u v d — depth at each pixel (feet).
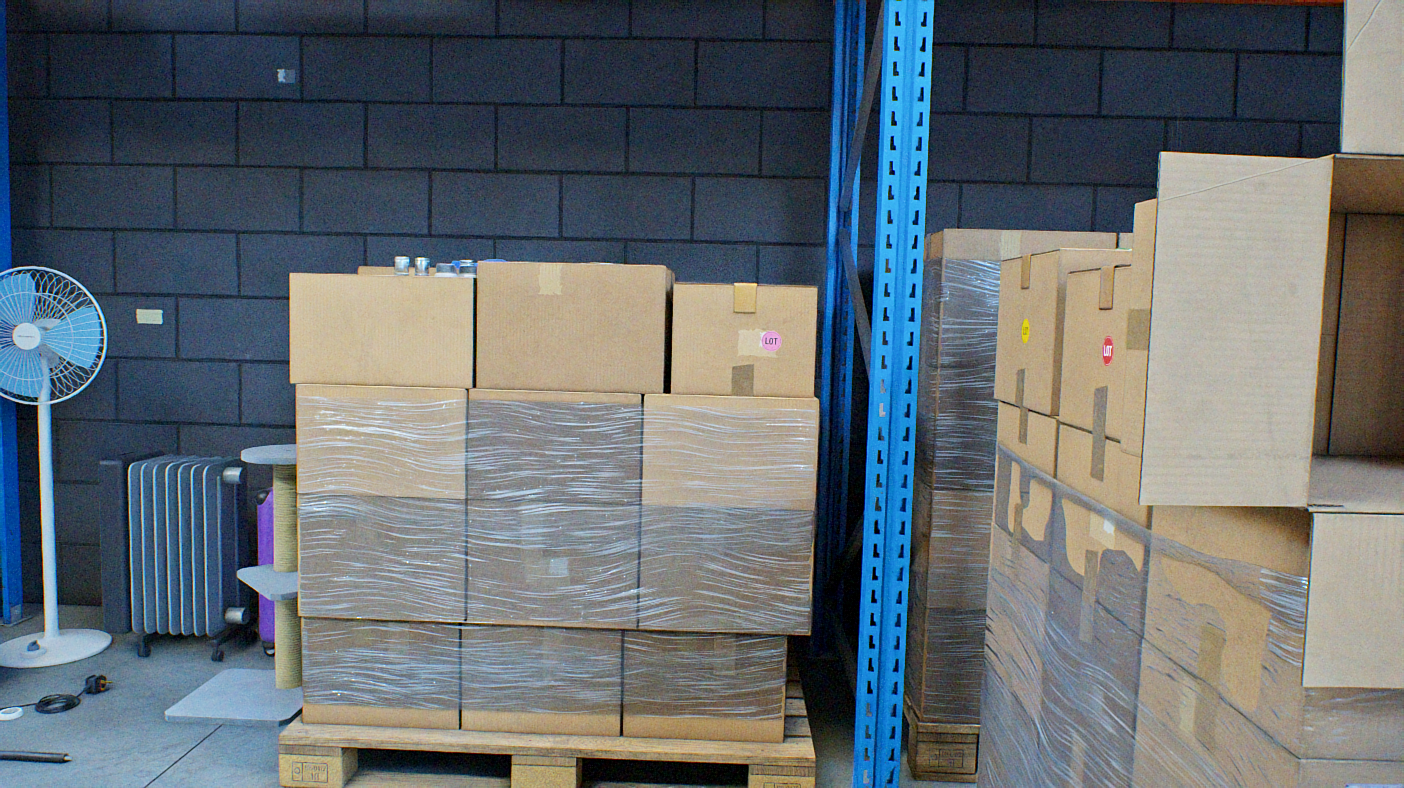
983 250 7.219
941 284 7.251
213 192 10.841
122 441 11.110
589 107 10.641
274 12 10.656
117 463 9.513
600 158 10.670
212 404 11.038
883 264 6.514
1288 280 2.636
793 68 10.522
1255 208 2.613
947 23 10.428
